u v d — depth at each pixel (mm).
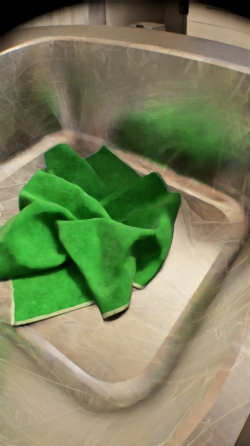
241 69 218
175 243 311
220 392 72
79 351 241
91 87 338
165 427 83
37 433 94
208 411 69
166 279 283
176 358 220
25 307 262
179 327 250
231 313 115
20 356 198
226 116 263
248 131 261
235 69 220
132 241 259
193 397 85
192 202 349
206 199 350
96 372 230
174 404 102
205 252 303
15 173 389
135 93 307
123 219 329
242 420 68
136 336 249
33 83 349
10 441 75
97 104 357
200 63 235
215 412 69
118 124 364
